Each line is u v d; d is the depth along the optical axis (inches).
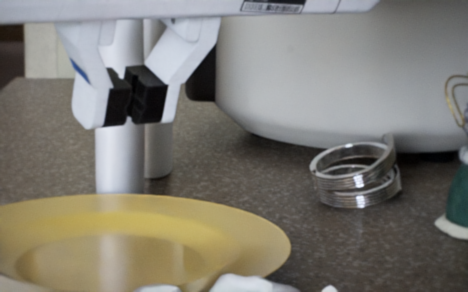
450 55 29.91
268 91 31.20
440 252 24.35
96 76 16.29
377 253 24.25
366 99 30.04
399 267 23.38
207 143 33.94
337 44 29.92
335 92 30.20
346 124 30.32
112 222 24.71
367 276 22.83
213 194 28.55
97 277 21.76
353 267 23.35
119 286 21.30
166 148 29.90
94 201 25.43
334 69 30.08
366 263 23.61
